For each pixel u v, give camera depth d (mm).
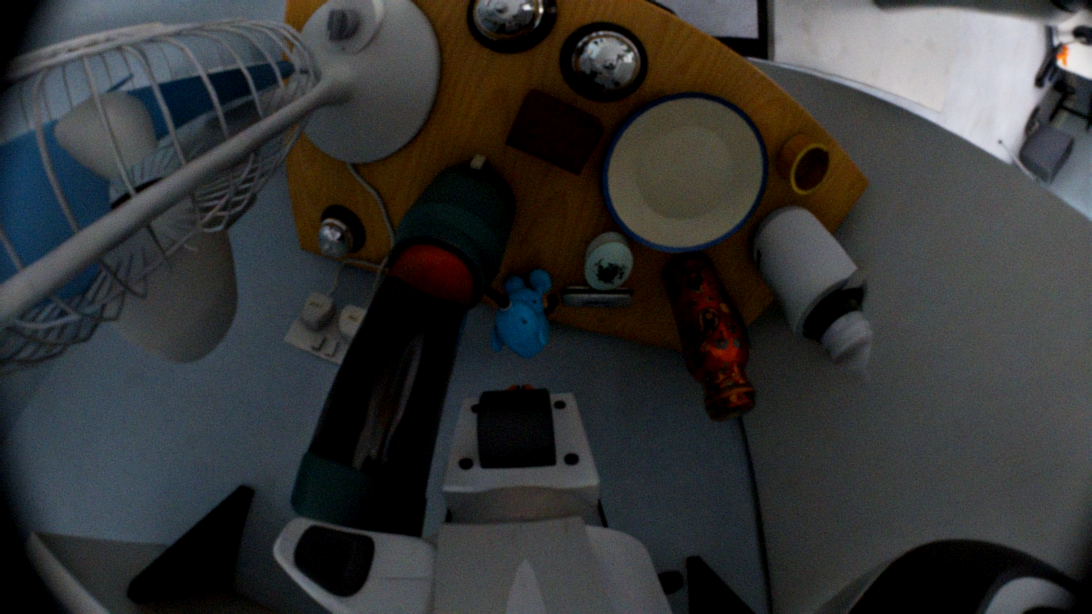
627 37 211
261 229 410
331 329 358
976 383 114
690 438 456
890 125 253
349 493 101
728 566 297
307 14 163
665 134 284
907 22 125
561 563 54
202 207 82
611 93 245
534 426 112
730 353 282
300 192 328
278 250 403
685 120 268
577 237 389
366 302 395
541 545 60
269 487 193
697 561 282
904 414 200
